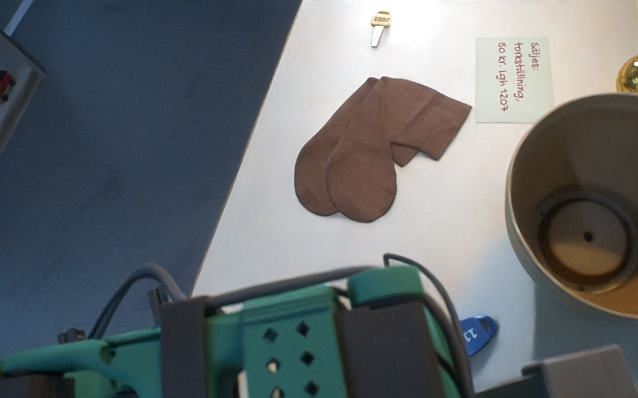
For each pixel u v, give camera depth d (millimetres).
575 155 377
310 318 135
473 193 426
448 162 443
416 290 139
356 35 526
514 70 465
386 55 506
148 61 1849
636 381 340
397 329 131
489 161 434
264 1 1837
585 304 275
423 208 431
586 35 463
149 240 1528
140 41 1905
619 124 344
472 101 462
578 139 365
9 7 2235
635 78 346
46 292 1538
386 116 472
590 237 388
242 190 480
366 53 513
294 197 464
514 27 485
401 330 131
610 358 161
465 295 393
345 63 514
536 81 455
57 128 1820
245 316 138
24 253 1621
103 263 1532
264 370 132
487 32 490
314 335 133
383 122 464
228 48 1781
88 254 1559
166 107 1734
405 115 467
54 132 1816
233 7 1862
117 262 1522
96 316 1463
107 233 1575
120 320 1439
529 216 388
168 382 143
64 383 168
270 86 526
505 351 370
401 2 531
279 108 510
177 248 1494
